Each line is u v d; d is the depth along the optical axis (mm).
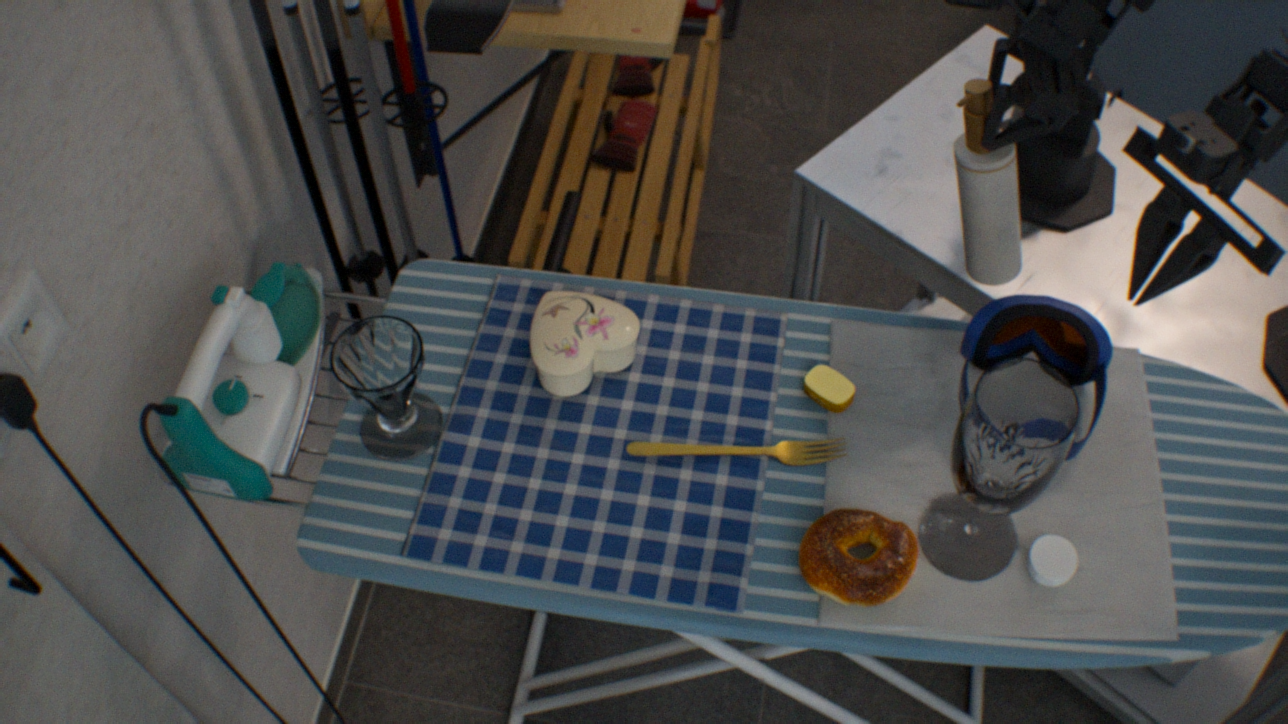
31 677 888
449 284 1179
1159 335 1225
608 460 1034
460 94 2078
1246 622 892
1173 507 975
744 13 2886
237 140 1249
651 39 1434
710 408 1066
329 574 1701
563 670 1672
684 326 1129
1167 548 946
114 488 1066
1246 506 969
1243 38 2057
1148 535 958
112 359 1042
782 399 1073
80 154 939
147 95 1039
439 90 1436
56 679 931
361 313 1726
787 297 1593
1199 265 764
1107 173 1386
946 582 943
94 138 958
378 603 1866
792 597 943
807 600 940
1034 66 800
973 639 908
